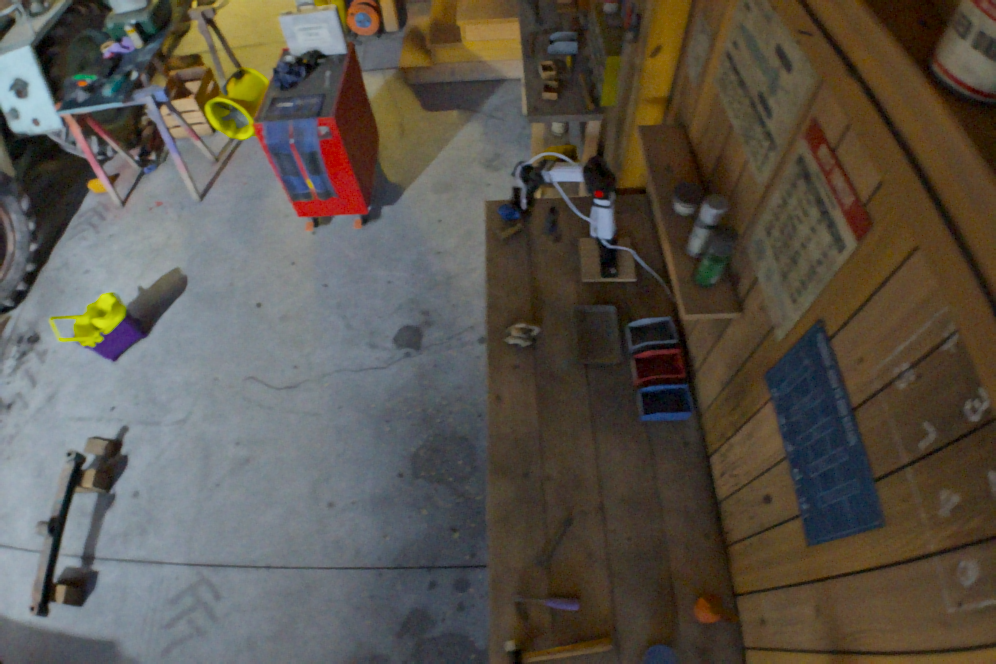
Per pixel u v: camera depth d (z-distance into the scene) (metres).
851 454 0.946
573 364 1.910
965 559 0.654
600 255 2.115
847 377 0.963
